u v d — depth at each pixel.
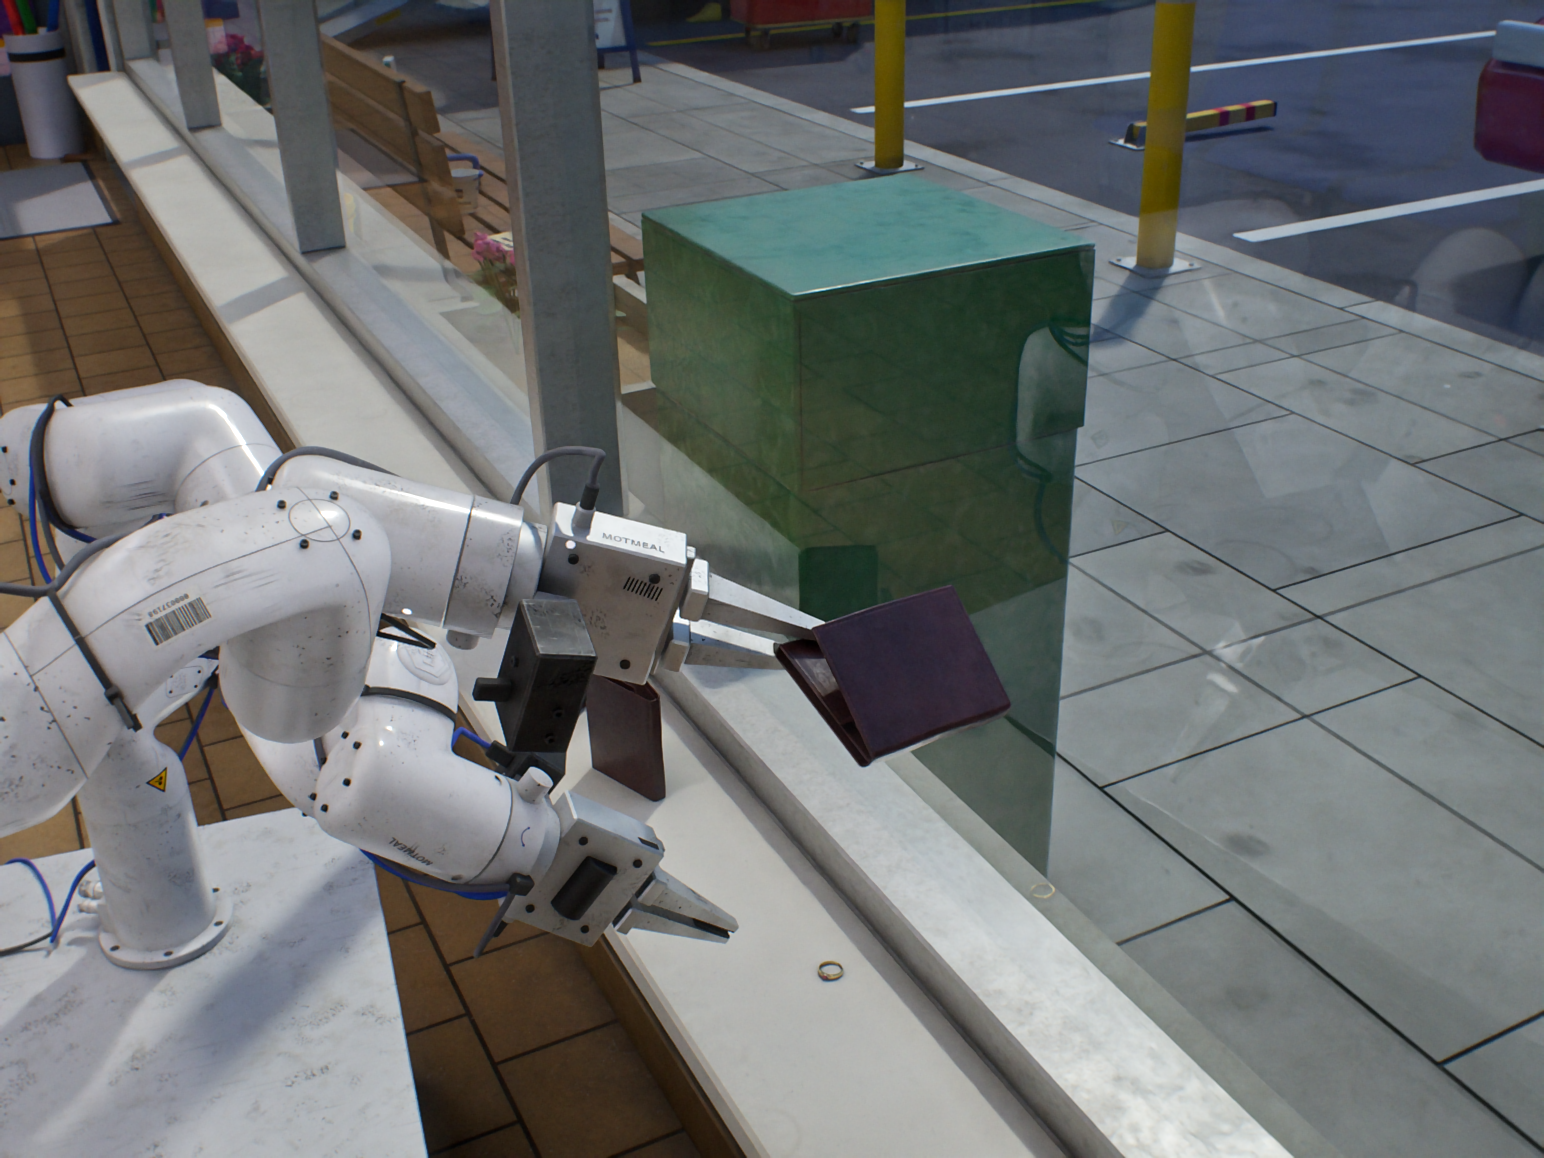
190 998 1.438
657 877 1.071
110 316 4.689
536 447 1.849
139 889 1.451
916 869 1.284
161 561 0.703
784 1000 1.213
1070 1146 1.069
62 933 1.525
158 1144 1.283
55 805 0.701
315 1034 1.393
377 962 1.477
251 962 1.481
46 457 1.082
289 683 0.774
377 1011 1.418
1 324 4.652
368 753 0.947
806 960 1.253
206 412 1.104
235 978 1.461
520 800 1.006
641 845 1.050
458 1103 1.864
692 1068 1.184
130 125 4.455
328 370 2.539
